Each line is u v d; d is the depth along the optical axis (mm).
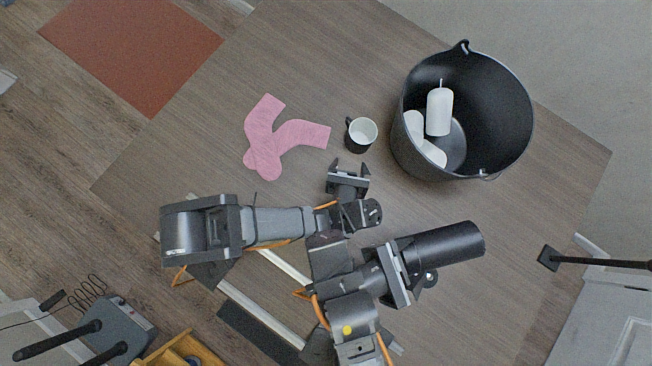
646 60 713
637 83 768
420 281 459
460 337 750
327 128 841
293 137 830
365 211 534
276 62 885
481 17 895
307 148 834
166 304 1417
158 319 1401
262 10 920
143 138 815
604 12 689
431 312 759
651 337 1118
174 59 1681
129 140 1576
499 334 756
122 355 1268
